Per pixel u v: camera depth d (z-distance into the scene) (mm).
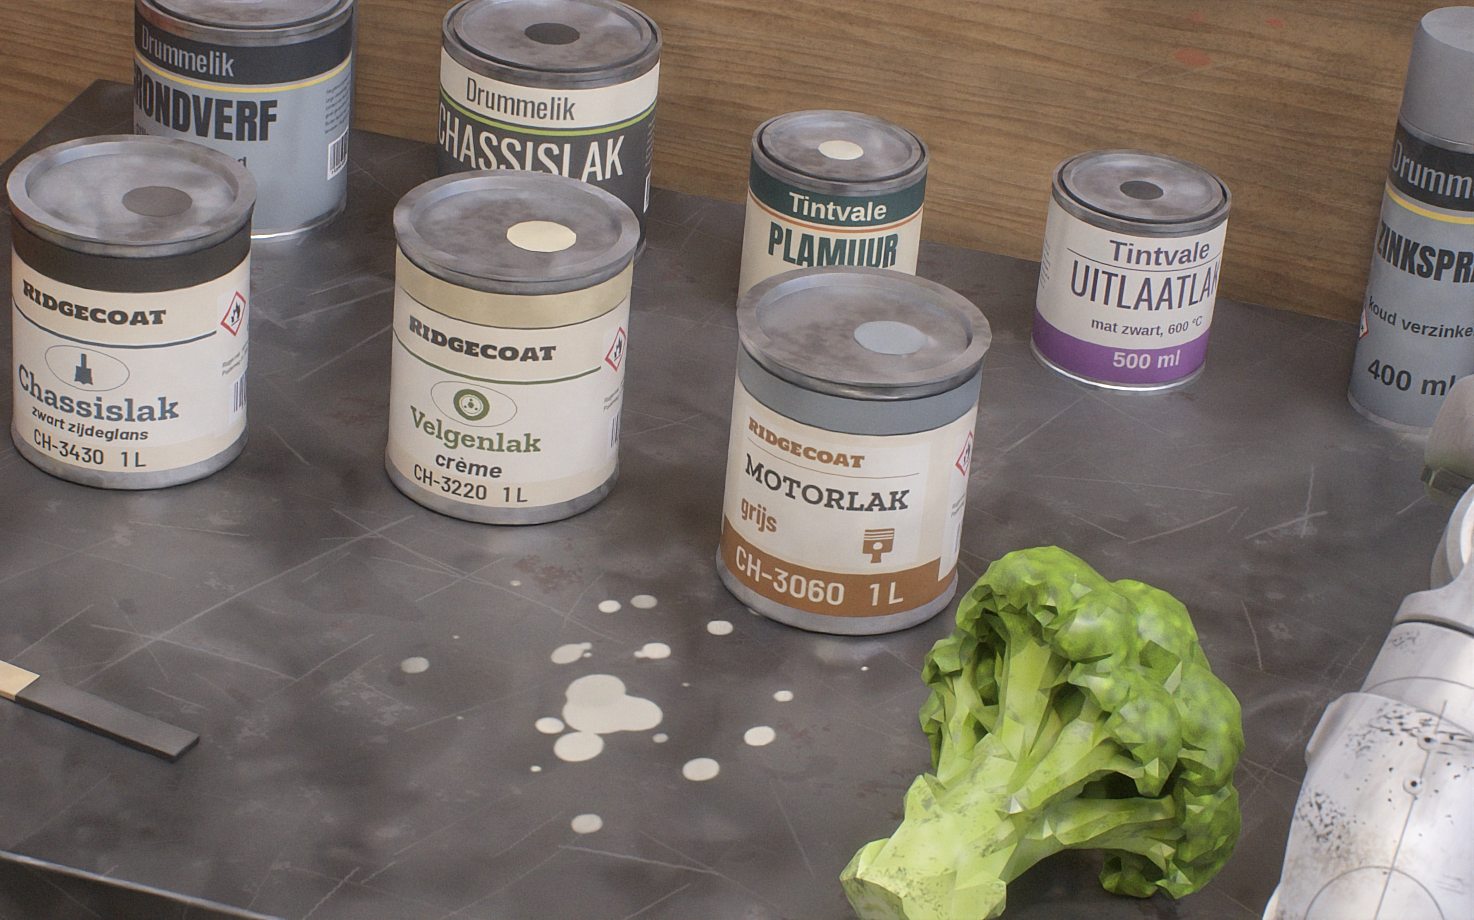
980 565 1756
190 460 1756
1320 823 1145
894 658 1680
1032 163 2058
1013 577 1478
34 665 1618
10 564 1687
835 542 1670
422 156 2092
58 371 1729
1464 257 1857
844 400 1636
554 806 1559
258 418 1821
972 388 1665
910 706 1647
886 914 1449
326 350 1886
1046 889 1536
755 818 1563
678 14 2075
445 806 1552
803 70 2070
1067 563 1476
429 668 1641
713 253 2017
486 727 1605
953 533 1700
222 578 1692
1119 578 1756
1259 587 1760
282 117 1953
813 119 1949
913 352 1667
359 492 1768
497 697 1626
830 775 1595
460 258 1711
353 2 2116
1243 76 2003
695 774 1587
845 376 1632
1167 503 1821
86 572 1687
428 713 1611
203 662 1631
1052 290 1915
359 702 1614
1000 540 1778
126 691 1607
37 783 1543
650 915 1499
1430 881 1133
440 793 1560
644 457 1819
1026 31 2025
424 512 1756
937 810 1460
